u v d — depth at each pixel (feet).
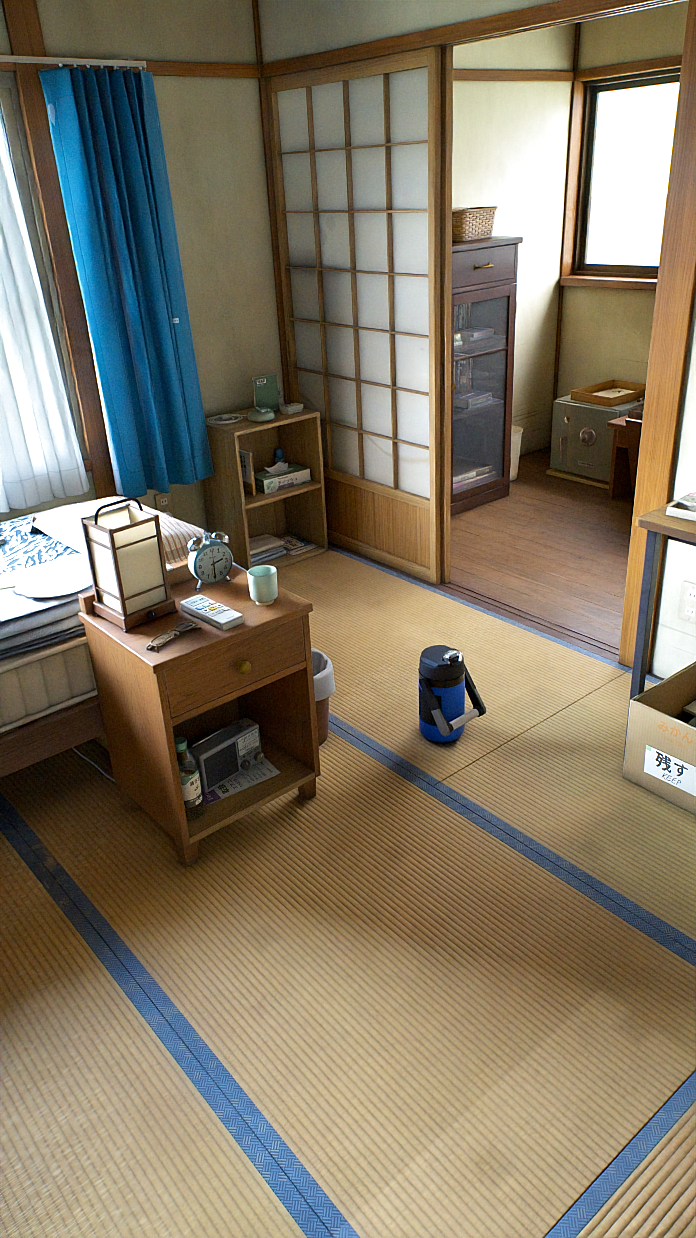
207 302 12.354
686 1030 5.950
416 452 12.003
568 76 15.314
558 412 15.961
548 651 10.578
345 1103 5.597
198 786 7.533
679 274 8.276
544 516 14.619
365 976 6.449
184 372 11.811
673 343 8.526
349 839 7.767
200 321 12.374
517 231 15.736
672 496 9.103
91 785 8.661
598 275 16.519
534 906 6.972
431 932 6.785
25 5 9.879
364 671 10.367
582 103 15.707
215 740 7.949
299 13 11.000
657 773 8.014
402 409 11.949
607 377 16.755
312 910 7.045
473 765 8.637
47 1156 5.411
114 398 11.332
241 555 12.915
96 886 7.415
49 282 10.966
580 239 16.685
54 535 9.751
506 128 14.845
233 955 6.684
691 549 9.128
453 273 13.193
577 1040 5.914
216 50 11.392
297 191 12.203
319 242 12.153
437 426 11.472
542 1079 5.679
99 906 7.209
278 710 8.304
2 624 7.566
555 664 10.296
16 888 7.448
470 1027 6.034
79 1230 5.032
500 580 12.455
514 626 11.193
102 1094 5.743
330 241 12.007
